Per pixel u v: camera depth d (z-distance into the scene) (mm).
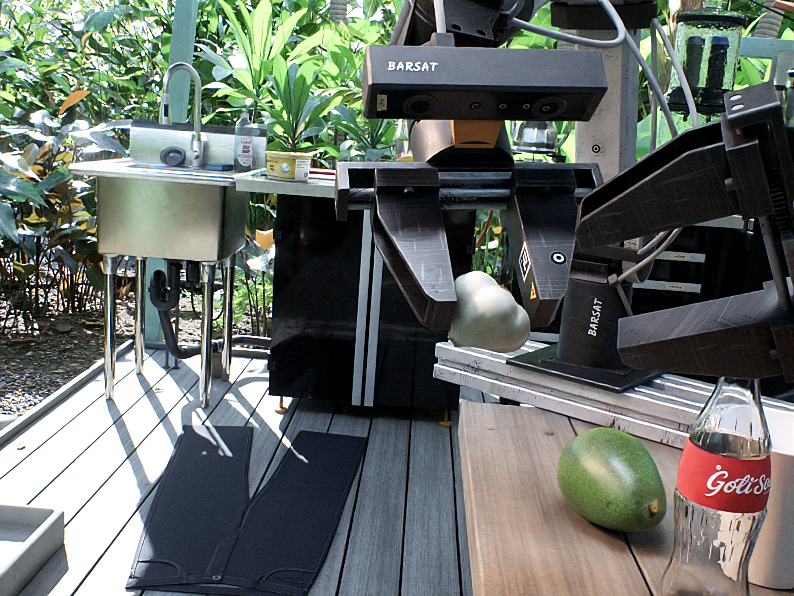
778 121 348
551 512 658
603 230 396
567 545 607
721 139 381
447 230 3013
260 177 3050
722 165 365
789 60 3175
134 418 3057
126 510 2362
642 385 902
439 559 2220
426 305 451
